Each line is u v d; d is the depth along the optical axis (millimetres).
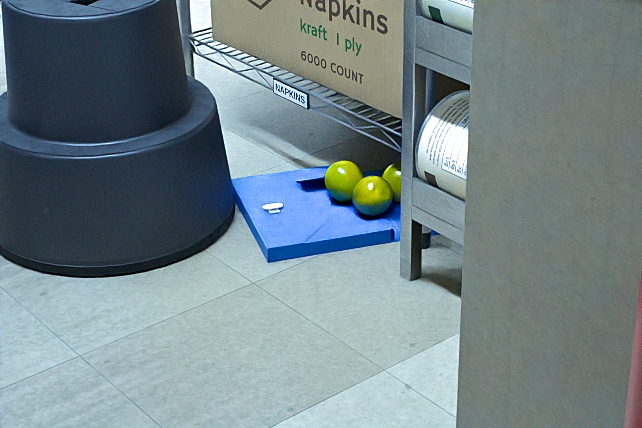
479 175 828
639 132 710
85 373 1746
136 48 1903
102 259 1960
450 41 1704
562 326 810
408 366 1748
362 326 1839
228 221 2104
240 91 2633
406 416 1648
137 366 1759
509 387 872
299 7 2154
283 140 2414
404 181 1879
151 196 1949
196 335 1825
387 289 1928
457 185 1781
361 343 1800
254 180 2207
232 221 2130
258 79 2690
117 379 1733
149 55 1923
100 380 1731
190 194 1994
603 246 759
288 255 2011
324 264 1998
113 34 1875
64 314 1881
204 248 2050
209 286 1945
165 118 1980
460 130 1772
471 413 916
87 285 1954
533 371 846
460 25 1683
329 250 2029
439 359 1762
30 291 1941
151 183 1942
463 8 1657
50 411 1671
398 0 1959
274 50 2249
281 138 2422
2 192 1982
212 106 2058
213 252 2038
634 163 720
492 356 876
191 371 1746
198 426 1637
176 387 1714
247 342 1807
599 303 777
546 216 790
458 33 1687
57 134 1936
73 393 1706
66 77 1893
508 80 779
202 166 2008
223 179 2079
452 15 1682
